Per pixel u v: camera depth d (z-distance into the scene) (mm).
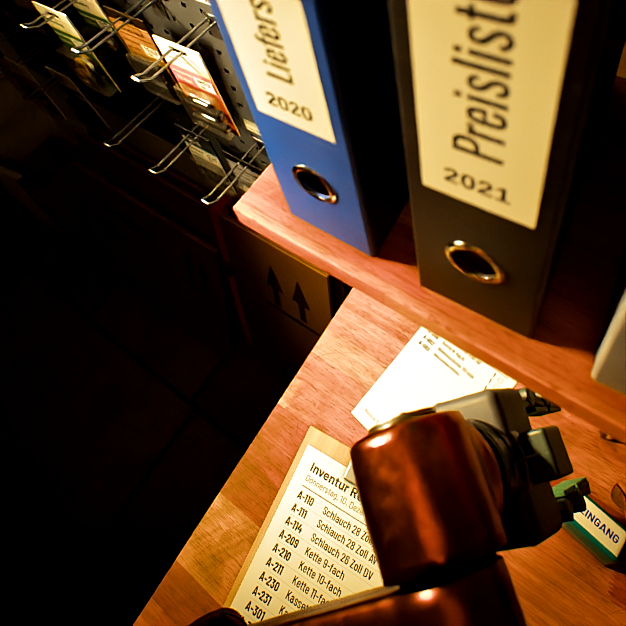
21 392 1744
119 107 1304
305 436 784
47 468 1586
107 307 1896
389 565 310
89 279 1980
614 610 625
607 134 428
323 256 394
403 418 350
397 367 830
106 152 1575
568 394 314
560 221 245
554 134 208
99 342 1817
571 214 367
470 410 426
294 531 712
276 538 709
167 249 1628
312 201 381
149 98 1147
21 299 1967
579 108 193
